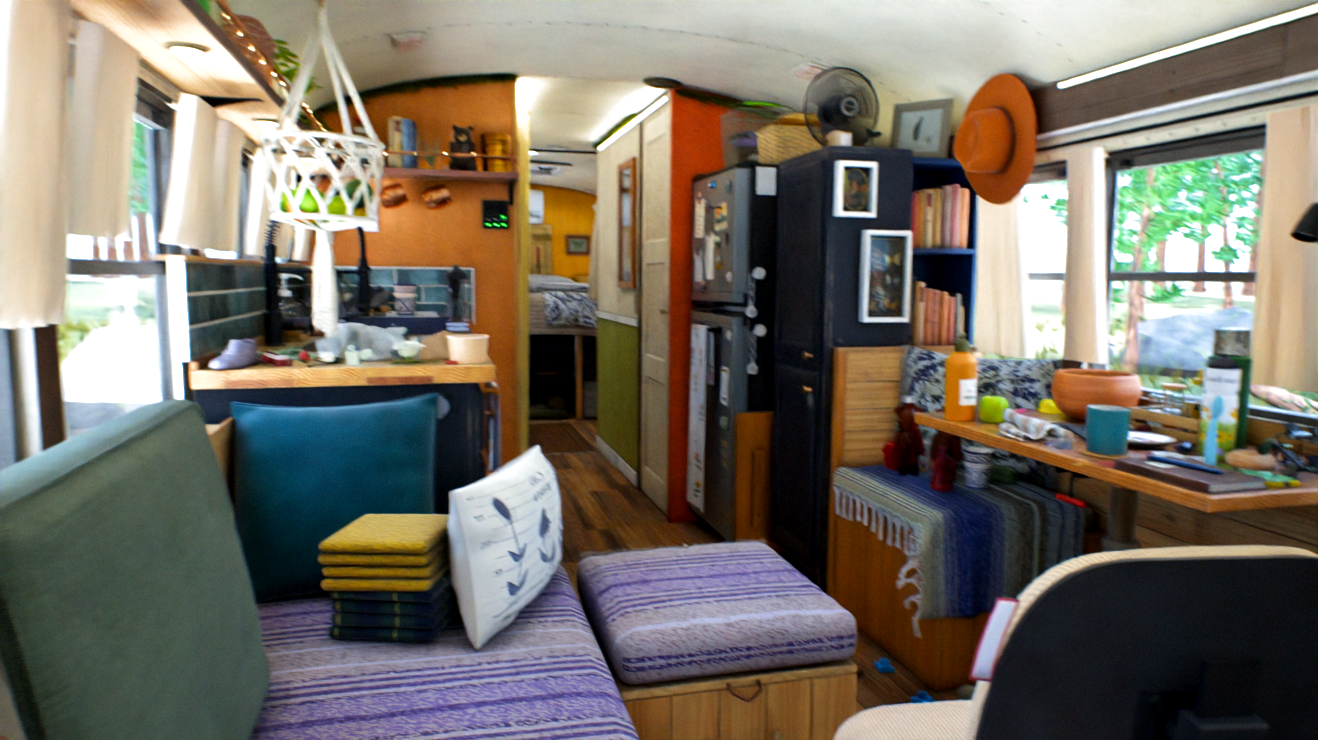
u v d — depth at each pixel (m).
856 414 2.831
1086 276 2.388
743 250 3.220
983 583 2.306
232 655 1.116
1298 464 1.599
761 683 1.626
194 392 1.815
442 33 2.782
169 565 0.979
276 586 1.698
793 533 3.076
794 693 1.646
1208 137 2.020
